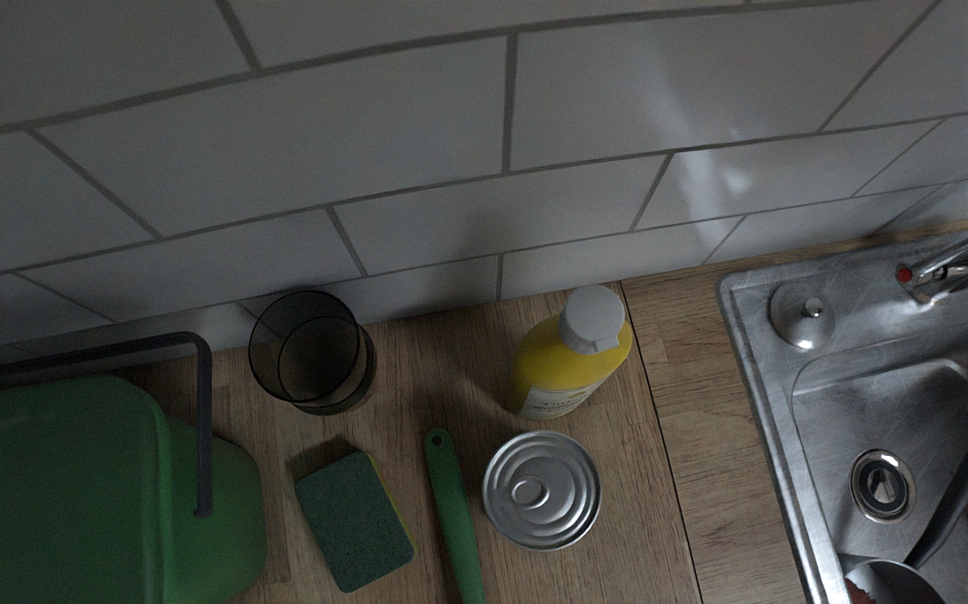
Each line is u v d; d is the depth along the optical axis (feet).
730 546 1.305
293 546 1.330
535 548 0.996
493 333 1.522
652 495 1.359
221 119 0.671
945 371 2.002
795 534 1.296
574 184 1.009
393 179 0.888
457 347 1.510
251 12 0.531
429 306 1.492
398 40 0.612
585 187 1.026
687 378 1.465
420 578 1.301
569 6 0.604
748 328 1.502
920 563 1.564
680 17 0.642
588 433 1.420
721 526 1.324
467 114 0.766
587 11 0.615
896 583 1.675
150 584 0.741
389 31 0.596
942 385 1.982
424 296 1.414
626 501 1.356
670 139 0.912
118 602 0.727
